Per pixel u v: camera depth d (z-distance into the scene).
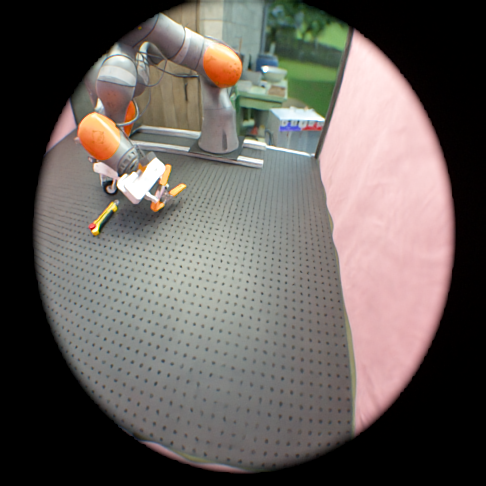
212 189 0.875
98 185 0.836
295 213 0.818
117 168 0.580
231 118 0.962
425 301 0.285
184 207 0.784
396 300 0.364
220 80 0.786
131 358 0.430
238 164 1.034
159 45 0.589
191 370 0.441
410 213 0.355
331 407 0.397
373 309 0.436
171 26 0.560
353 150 0.668
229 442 0.346
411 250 0.338
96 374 0.391
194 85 1.511
